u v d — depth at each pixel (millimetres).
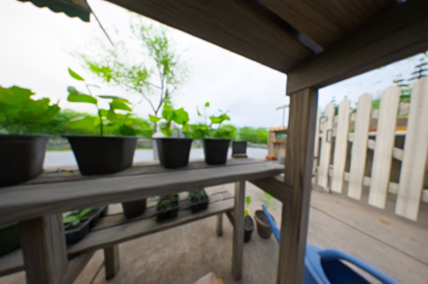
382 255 460
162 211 318
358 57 113
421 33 83
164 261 428
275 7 99
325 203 853
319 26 115
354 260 230
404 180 629
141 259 432
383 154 703
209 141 228
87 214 301
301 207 170
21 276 362
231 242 515
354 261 229
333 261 308
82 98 155
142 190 127
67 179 145
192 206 364
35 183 131
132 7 101
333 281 308
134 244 494
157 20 112
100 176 159
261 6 106
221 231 549
